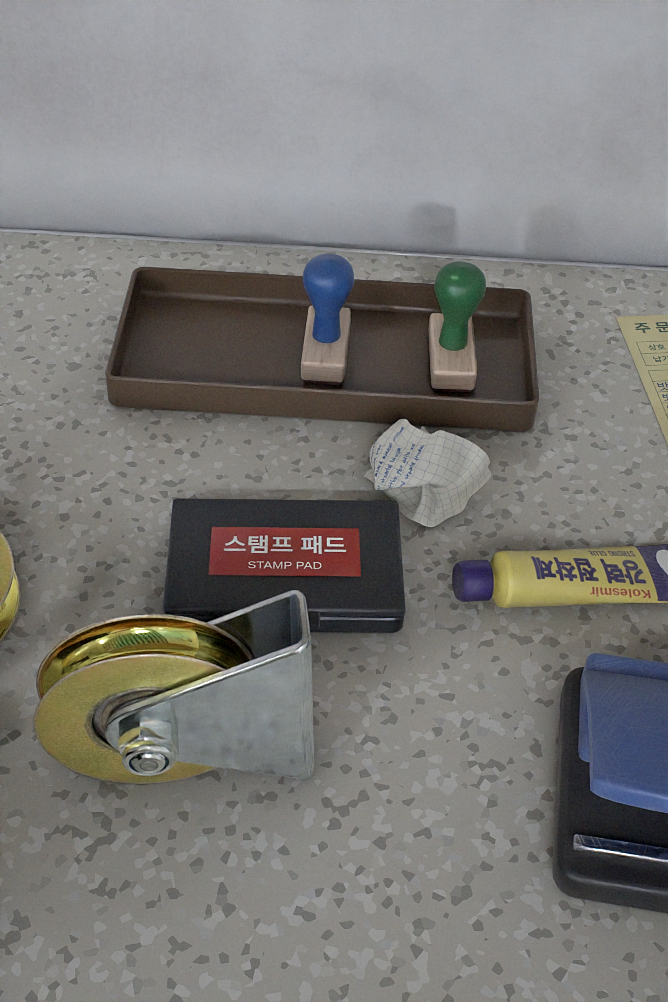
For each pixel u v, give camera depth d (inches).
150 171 30.67
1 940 19.36
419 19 27.61
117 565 24.50
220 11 27.73
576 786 20.78
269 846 20.57
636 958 19.48
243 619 19.77
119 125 29.84
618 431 27.53
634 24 27.43
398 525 24.51
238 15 27.77
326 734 22.05
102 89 29.20
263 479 26.20
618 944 19.62
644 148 29.52
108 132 29.98
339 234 31.65
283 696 19.55
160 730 19.51
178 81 28.96
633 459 26.95
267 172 30.51
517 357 28.87
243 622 19.82
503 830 20.90
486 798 21.29
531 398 27.26
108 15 27.94
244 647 20.12
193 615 23.13
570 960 19.43
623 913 19.97
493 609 24.06
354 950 19.43
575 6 27.22
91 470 26.22
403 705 22.51
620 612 24.11
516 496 26.10
